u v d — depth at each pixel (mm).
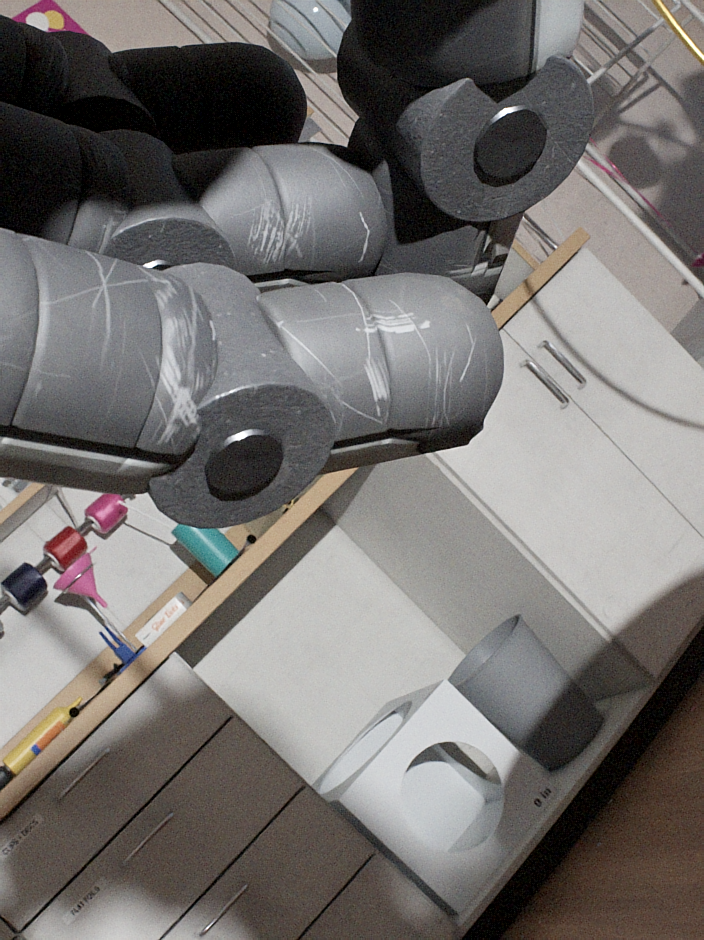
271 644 3023
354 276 165
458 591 2972
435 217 162
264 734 2946
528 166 159
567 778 2596
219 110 175
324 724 3001
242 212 153
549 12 142
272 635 3031
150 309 122
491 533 2693
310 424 133
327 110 3595
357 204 160
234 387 125
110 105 165
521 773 2564
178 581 2992
